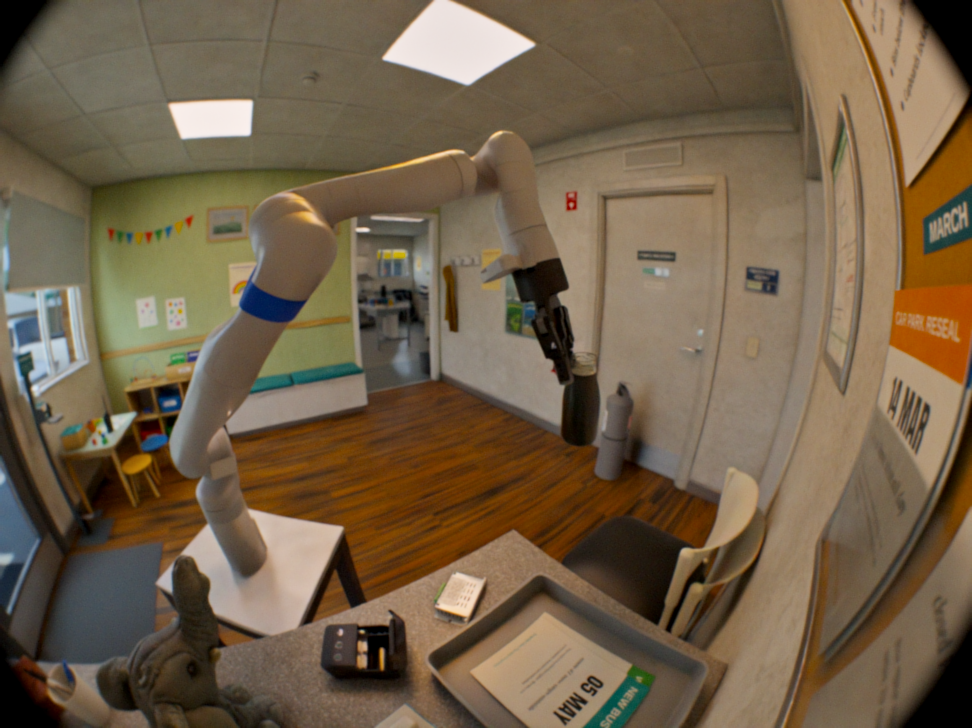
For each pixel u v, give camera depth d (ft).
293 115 5.446
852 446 0.687
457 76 4.740
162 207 6.456
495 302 11.039
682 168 5.457
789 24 1.132
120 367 6.449
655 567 2.675
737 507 2.130
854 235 0.888
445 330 13.801
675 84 4.041
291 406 9.400
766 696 0.353
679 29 2.574
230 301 8.713
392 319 23.146
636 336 7.397
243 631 1.218
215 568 1.514
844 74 0.471
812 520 0.874
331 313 11.072
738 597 1.684
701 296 5.946
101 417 5.528
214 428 1.224
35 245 2.269
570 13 2.830
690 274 6.057
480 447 8.942
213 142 5.505
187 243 7.341
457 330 13.090
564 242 8.410
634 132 6.065
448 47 3.803
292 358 10.472
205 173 7.086
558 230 8.487
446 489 7.057
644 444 7.542
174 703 0.306
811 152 2.481
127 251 5.995
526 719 0.815
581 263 8.112
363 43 3.481
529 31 3.369
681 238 6.048
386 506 6.360
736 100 3.816
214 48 2.438
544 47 3.758
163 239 6.761
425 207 1.277
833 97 0.763
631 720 0.734
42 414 2.390
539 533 5.671
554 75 4.602
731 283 5.224
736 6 1.664
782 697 0.282
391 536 5.510
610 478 7.229
